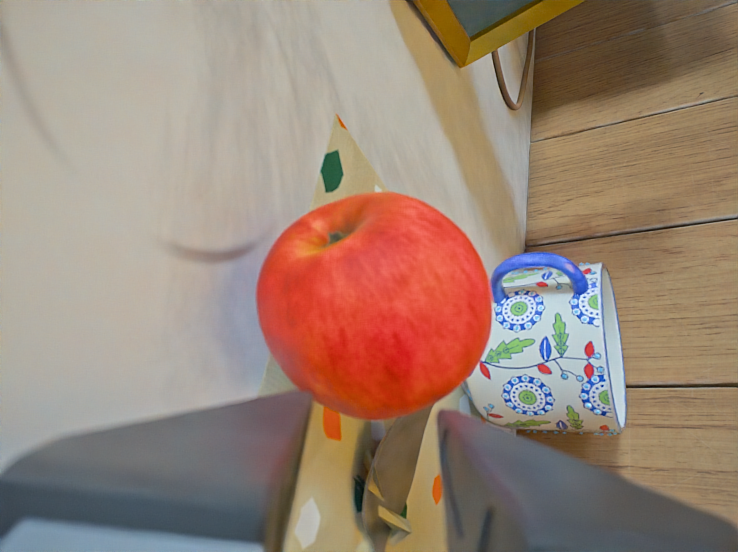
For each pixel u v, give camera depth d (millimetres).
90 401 123
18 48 118
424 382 144
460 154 383
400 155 291
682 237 456
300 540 181
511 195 504
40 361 115
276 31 203
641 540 55
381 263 136
